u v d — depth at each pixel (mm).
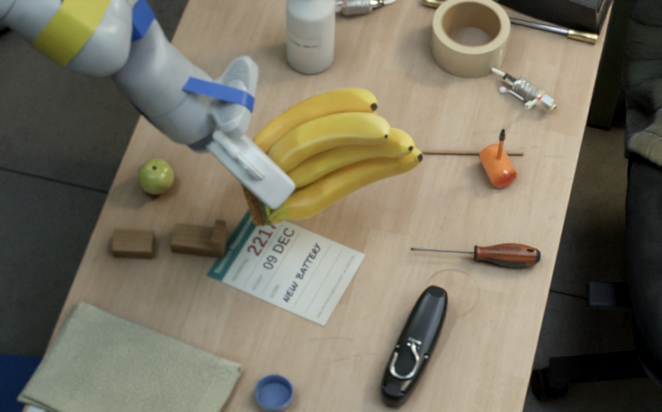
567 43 2138
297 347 1844
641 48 2399
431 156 2012
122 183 1932
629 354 2641
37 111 2891
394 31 2113
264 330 1850
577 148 2047
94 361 1788
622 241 2900
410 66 2085
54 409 1750
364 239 1934
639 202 2367
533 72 2105
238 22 2089
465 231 1959
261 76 2046
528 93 2061
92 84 2939
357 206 1958
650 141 2409
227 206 1934
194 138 1699
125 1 1585
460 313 1896
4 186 2795
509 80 2075
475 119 2052
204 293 1866
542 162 2029
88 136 2876
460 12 2106
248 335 1844
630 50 2415
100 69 1566
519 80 2070
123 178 1937
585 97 2093
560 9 2127
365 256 1921
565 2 2114
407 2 2142
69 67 1569
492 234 1961
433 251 1937
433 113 2048
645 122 2508
